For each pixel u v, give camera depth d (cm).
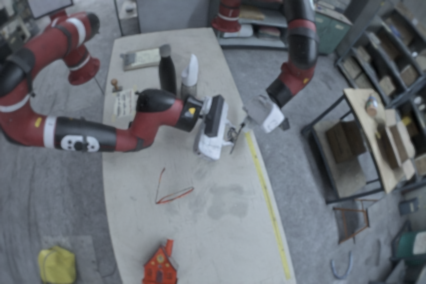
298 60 39.5
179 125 49.0
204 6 201.7
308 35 36.1
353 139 140.9
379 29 175.4
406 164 87.0
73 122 37.0
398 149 103.0
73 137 36.3
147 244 50.6
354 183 149.2
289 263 53.9
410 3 92.1
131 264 46.5
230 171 65.6
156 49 84.1
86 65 67.9
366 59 202.8
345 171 153.0
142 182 58.9
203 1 193.8
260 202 62.4
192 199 59.5
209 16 213.2
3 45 108.2
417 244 103.4
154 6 181.4
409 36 116.9
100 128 42.5
